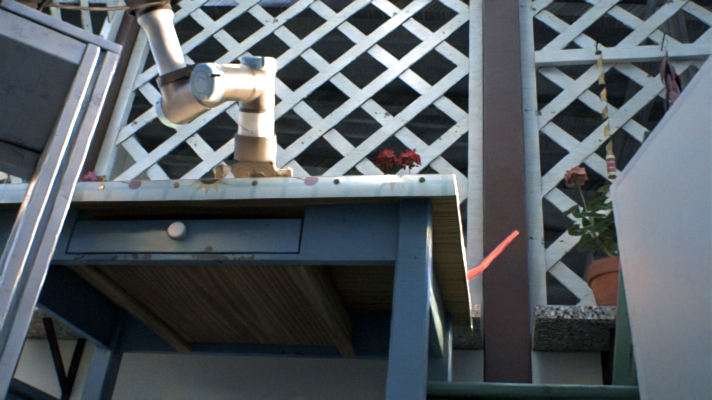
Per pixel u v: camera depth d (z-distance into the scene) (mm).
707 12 2273
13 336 711
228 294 1278
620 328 1344
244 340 1513
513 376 1727
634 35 2267
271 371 1841
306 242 1099
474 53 2331
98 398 1541
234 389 1834
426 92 2295
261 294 1265
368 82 3811
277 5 3314
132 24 2626
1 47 848
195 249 1129
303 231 1110
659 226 918
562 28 2342
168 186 1130
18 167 1106
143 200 1122
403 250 1046
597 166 2058
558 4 3019
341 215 1112
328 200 1116
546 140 3987
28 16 853
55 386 1926
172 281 1244
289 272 1130
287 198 1121
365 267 1334
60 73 884
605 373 1687
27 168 1112
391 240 1075
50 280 1398
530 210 2005
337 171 2199
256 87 1195
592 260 4596
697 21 2858
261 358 1864
